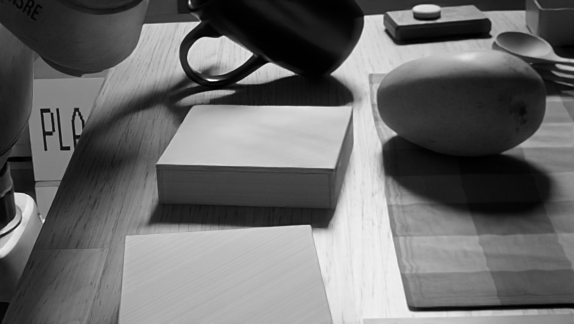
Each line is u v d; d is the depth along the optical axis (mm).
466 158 781
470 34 1010
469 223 698
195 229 721
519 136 748
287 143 762
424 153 794
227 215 735
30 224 1045
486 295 623
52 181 2592
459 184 748
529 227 687
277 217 727
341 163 755
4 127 948
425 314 614
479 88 737
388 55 980
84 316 638
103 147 846
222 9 885
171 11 3094
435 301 621
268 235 636
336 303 631
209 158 750
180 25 1094
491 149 750
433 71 757
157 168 749
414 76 765
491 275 641
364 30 1044
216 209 743
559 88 883
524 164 768
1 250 991
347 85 923
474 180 752
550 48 900
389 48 996
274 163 736
